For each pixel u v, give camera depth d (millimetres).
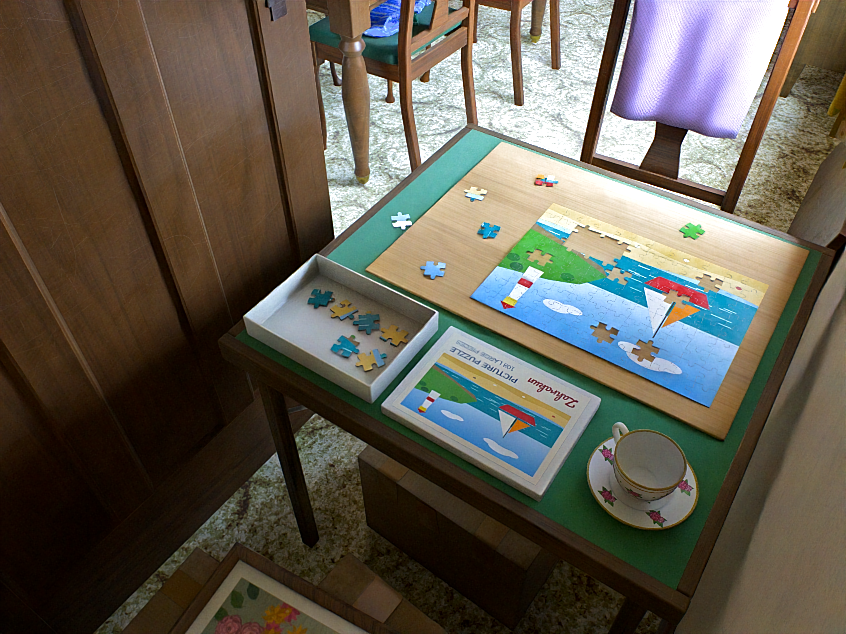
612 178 1403
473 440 966
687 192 1719
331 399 1039
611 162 1777
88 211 1052
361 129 2350
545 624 1496
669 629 1343
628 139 2747
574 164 1437
